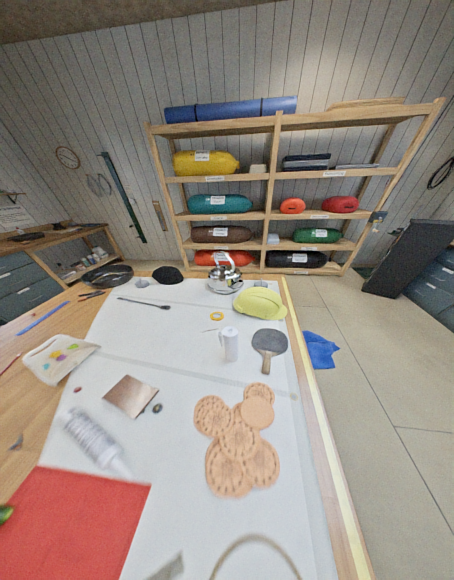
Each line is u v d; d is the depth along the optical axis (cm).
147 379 62.7
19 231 226.9
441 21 135.5
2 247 186.9
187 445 46.5
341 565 31.4
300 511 36.6
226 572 31.1
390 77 157.1
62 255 287.9
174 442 47.1
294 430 48.5
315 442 46.2
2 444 48.2
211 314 90.9
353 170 166.4
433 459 89.9
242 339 77.3
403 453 92.3
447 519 74.1
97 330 85.1
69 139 216.7
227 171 189.2
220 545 33.5
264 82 167.0
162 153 216.9
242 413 50.0
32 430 50.5
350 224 254.9
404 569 65.0
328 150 197.9
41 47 166.2
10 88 189.0
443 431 99.7
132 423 51.2
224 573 31.0
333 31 143.6
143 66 167.9
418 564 65.8
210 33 150.5
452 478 84.1
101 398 57.5
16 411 55.0
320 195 231.8
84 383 62.1
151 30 152.7
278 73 162.2
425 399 114.3
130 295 111.6
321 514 36.2
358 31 142.4
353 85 162.6
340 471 41.5
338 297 216.0
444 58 147.1
